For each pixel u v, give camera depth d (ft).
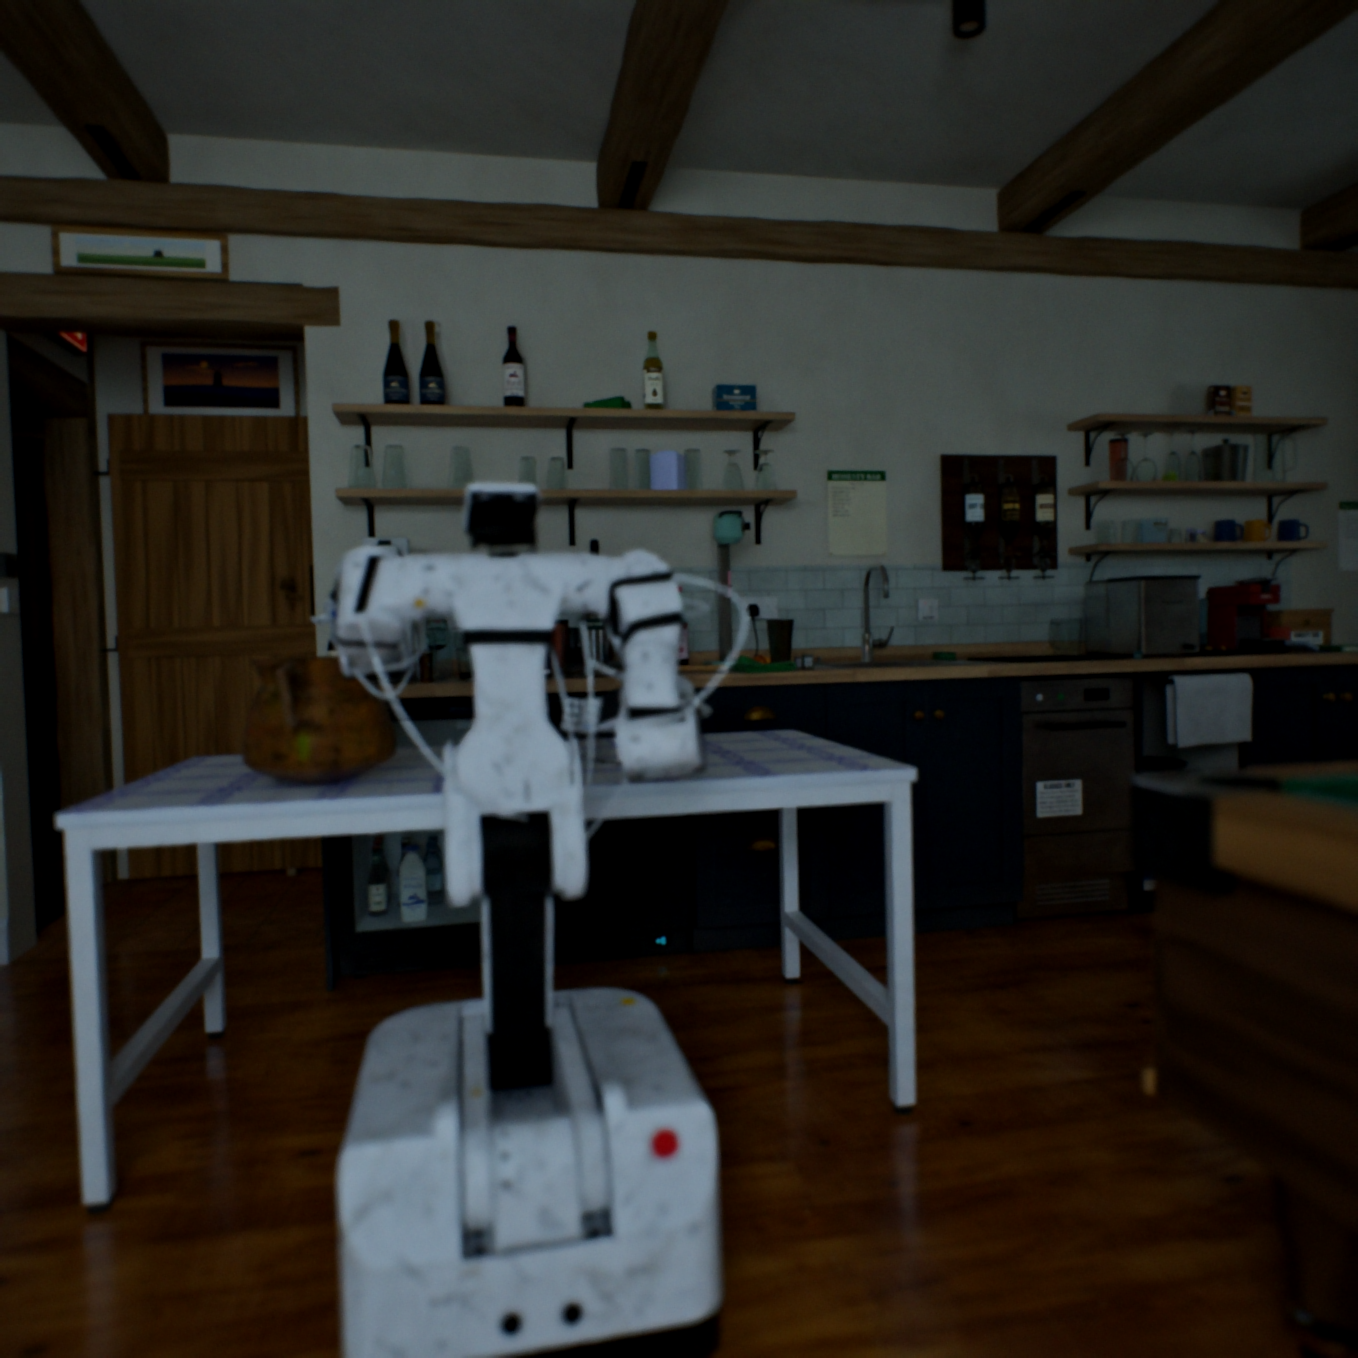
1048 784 11.361
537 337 11.954
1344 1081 3.760
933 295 12.915
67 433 14.323
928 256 12.657
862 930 11.157
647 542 12.295
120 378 14.667
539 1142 4.495
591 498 11.527
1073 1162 6.439
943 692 11.005
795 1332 4.950
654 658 5.213
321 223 11.244
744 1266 5.471
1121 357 13.467
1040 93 10.695
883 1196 6.110
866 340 12.758
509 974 5.525
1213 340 13.731
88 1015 6.083
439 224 11.477
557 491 11.347
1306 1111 3.941
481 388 11.847
